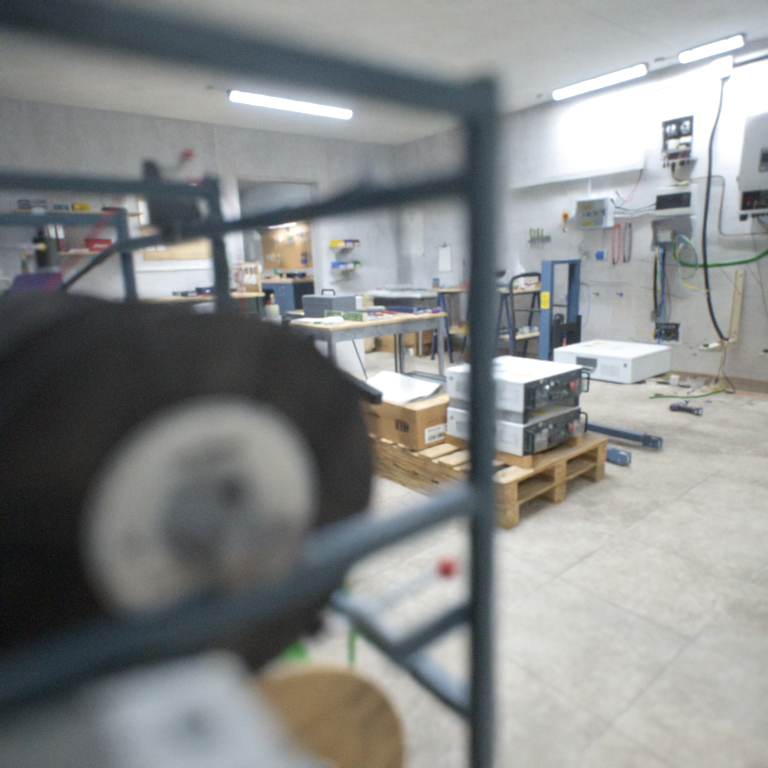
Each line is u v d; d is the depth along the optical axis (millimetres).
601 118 4846
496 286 522
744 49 3953
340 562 452
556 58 4087
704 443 3192
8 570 393
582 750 1253
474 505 553
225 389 476
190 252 5566
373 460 595
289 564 416
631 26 3561
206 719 259
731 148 4118
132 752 239
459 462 2461
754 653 1530
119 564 441
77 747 233
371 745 800
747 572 1911
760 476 2703
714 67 4060
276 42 353
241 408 488
